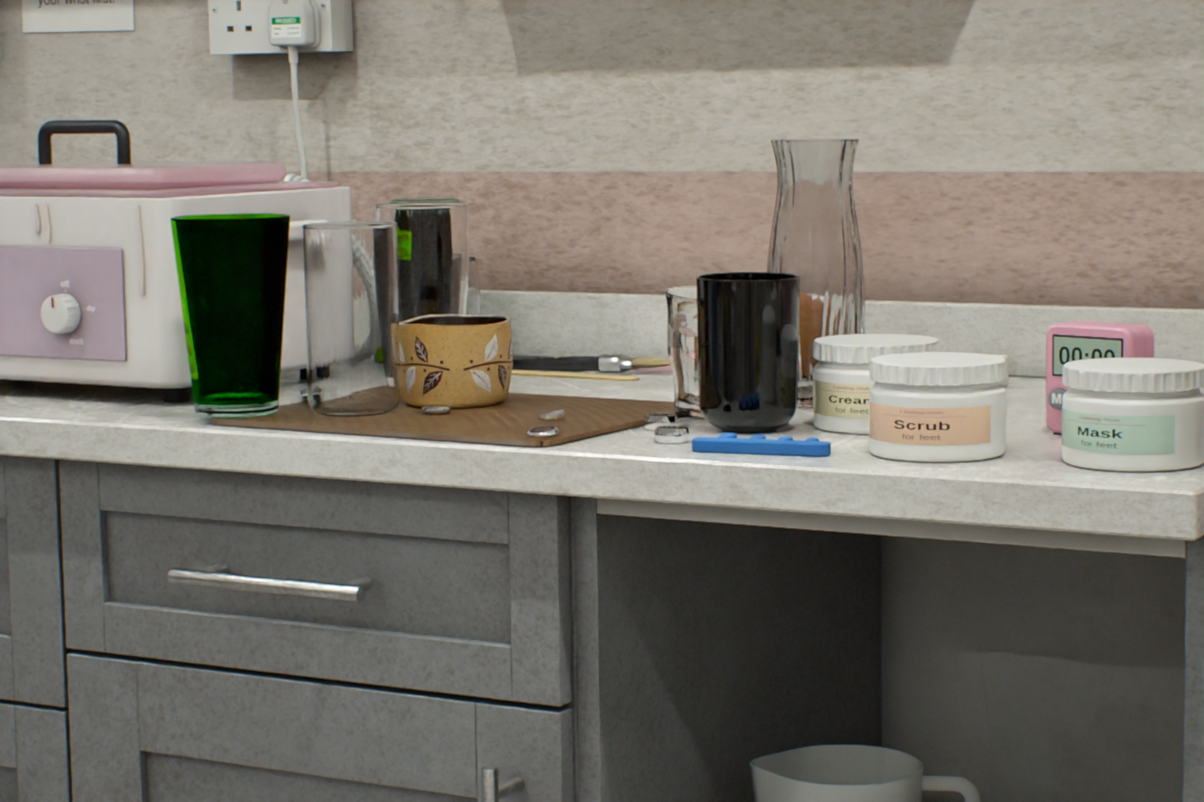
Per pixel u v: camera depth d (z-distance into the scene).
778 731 2.030
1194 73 2.056
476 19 2.381
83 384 2.174
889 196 2.196
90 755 1.974
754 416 1.776
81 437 1.916
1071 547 1.584
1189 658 1.555
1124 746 2.112
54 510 1.964
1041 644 2.138
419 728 1.818
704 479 1.660
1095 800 2.130
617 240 2.332
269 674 1.891
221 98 2.536
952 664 2.180
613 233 2.333
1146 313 2.060
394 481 1.781
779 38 2.231
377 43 2.438
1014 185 2.140
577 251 2.354
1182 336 2.048
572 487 1.710
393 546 1.821
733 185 2.268
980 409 1.632
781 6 2.227
